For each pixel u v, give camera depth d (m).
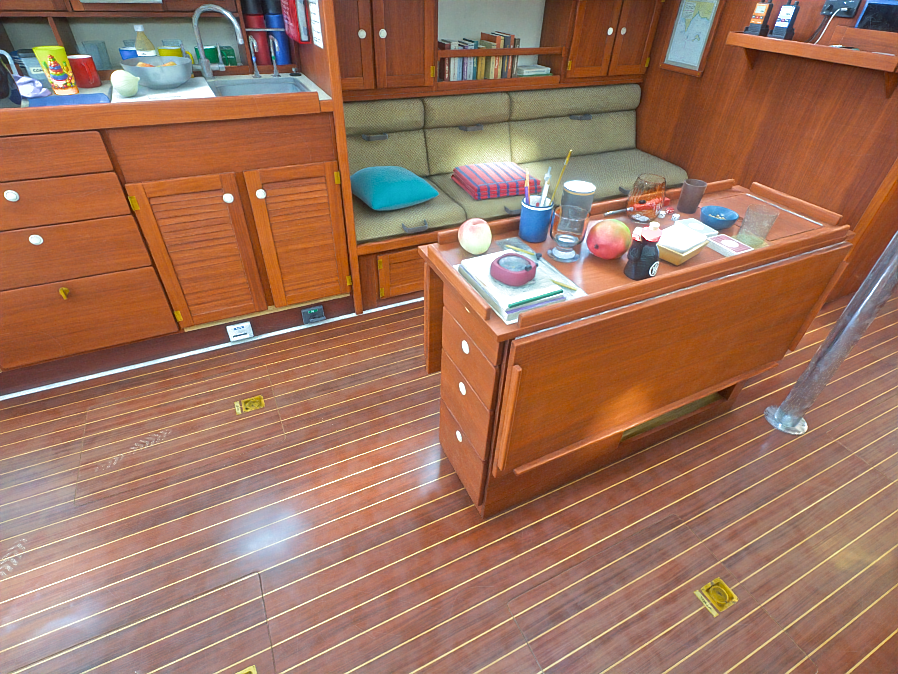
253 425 1.633
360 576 1.249
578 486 1.492
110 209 1.500
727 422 1.731
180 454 1.528
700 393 1.391
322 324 2.097
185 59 1.628
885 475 1.573
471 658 1.111
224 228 1.691
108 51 1.870
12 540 1.287
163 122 1.432
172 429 1.606
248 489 1.438
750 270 1.153
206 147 1.535
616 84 2.753
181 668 1.073
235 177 1.610
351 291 2.096
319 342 1.998
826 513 1.451
